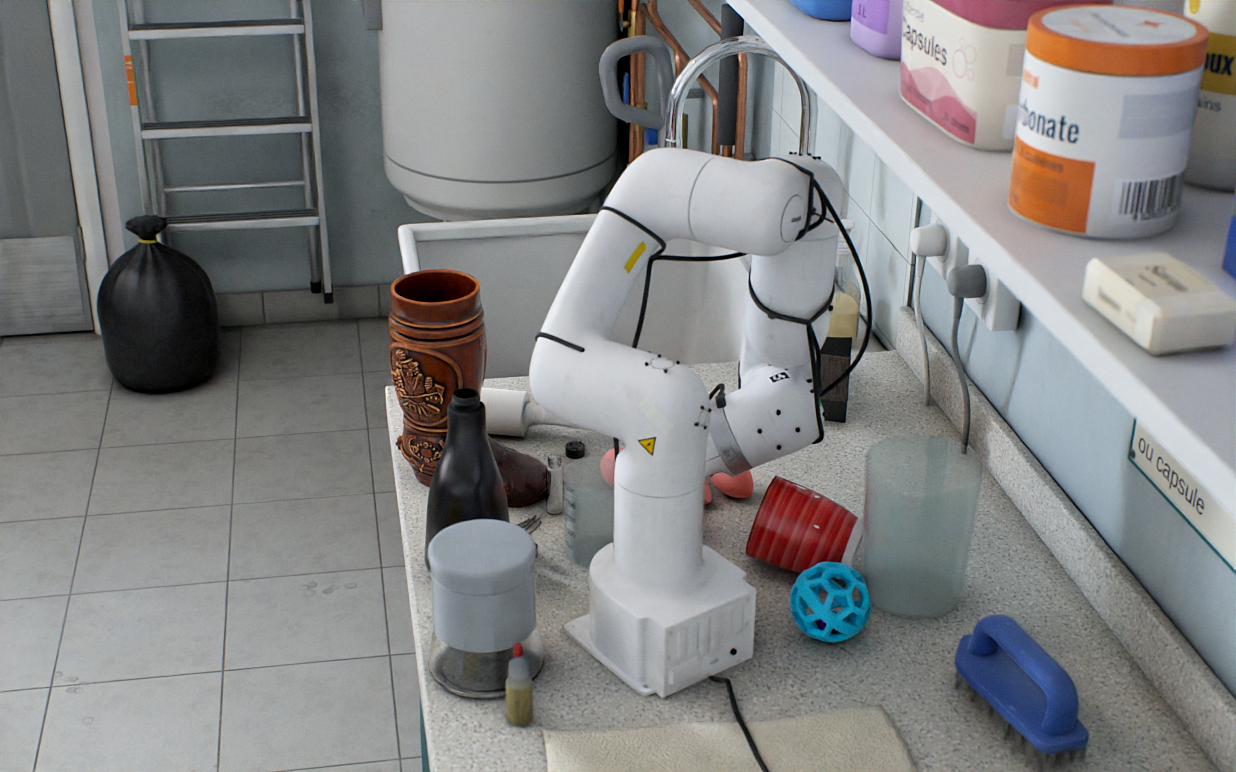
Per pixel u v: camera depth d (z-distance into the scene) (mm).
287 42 4079
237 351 4234
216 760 2804
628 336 2709
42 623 3159
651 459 1428
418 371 1718
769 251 1480
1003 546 1705
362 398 4003
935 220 1908
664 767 1386
